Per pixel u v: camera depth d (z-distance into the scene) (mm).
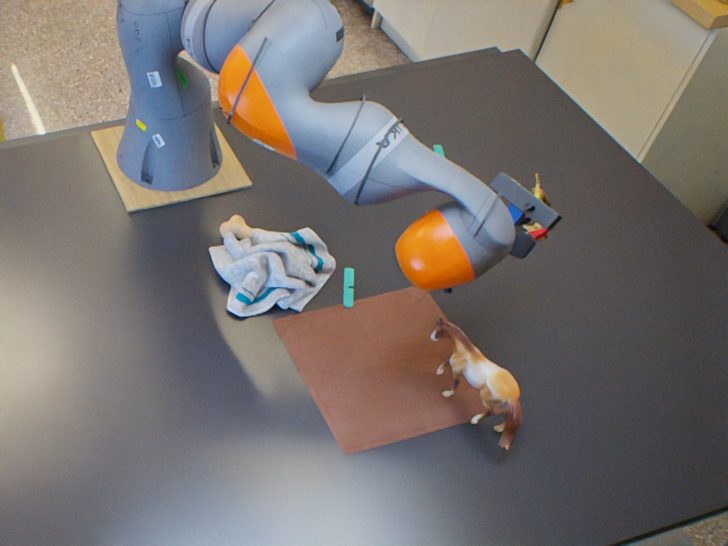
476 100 2066
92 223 1794
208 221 1801
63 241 1760
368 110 1274
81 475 1423
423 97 2072
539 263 1735
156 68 1638
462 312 1652
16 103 3470
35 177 1881
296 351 1589
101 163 1912
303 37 1242
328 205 1835
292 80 1263
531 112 2039
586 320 1643
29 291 1675
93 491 1405
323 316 1642
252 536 1359
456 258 1279
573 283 1702
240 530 1365
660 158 2634
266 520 1376
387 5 3639
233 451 1455
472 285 1696
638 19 2485
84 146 1947
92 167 1903
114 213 1813
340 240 1770
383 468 1438
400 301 1667
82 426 1483
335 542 1354
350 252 1749
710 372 1569
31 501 1393
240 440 1469
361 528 1369
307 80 1275
